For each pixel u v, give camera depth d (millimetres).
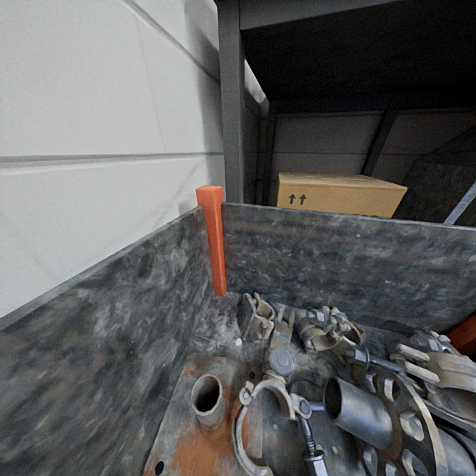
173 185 297
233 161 364
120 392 178
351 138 778
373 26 296
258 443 210
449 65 427
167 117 258
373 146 730
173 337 265
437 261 247
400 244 250
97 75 164
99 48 162
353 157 814
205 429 212
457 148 477
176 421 226
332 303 354
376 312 331
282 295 388
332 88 593
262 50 371
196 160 354
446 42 337
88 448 153
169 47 241
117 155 194
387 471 168
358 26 296
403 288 286
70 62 144
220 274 381
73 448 139
